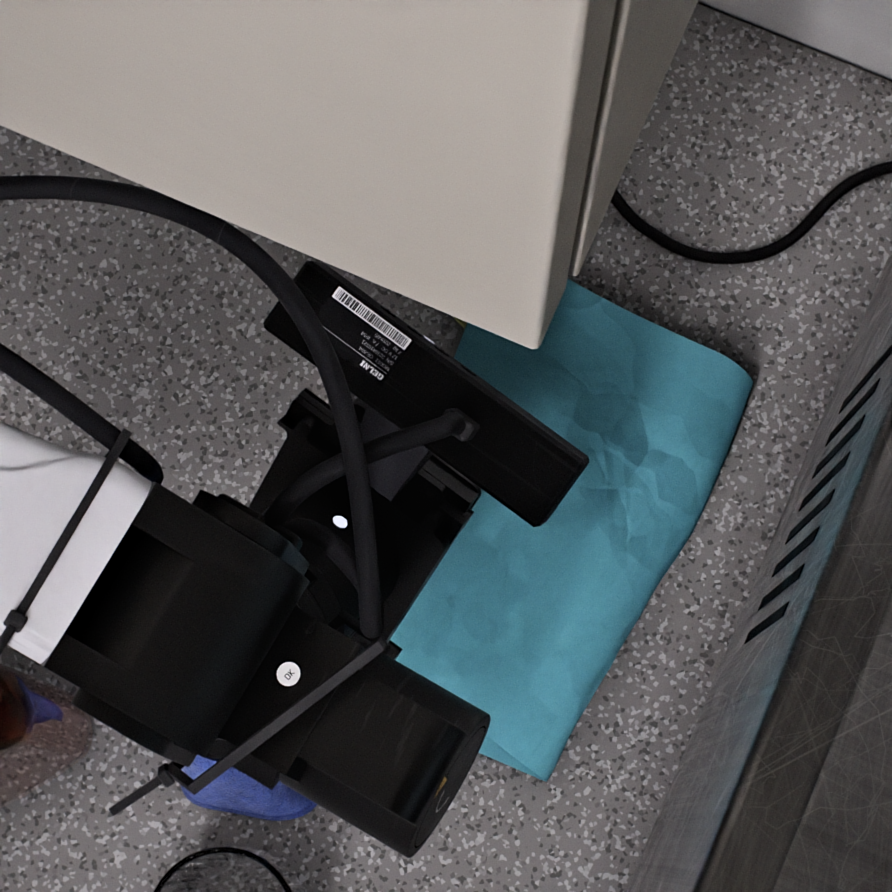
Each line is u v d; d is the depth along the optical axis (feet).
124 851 3.348
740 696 2.804
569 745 3.372
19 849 3.350
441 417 2.355
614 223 3.528
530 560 3.196
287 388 3.481
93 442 3.468
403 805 2.309
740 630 3.238
